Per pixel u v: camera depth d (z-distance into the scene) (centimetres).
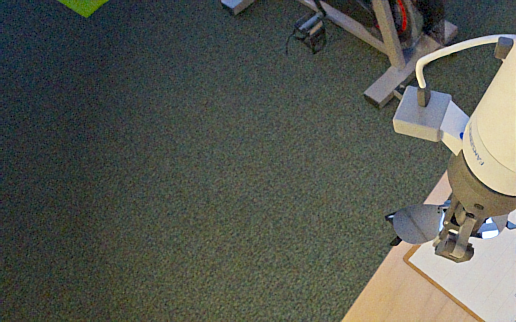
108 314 153.9
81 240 165.5
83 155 181.8
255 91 197.7
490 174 35.9
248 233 168.6
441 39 197.2
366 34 205.9
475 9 222.9
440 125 37.0
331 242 167.7
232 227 169.6
